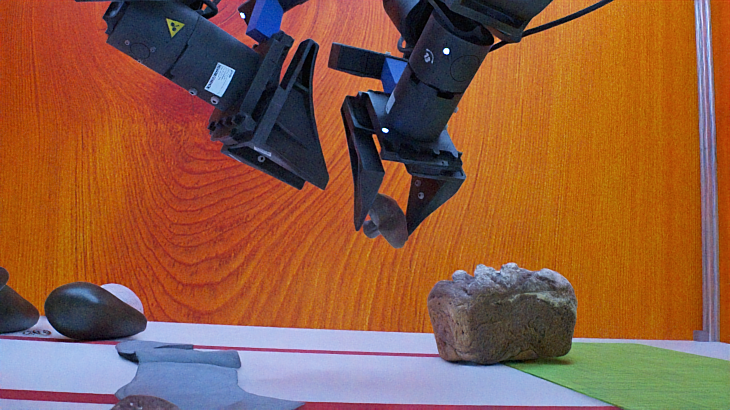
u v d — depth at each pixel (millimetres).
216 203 918
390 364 593
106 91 917
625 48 1040
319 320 917
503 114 995
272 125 454
